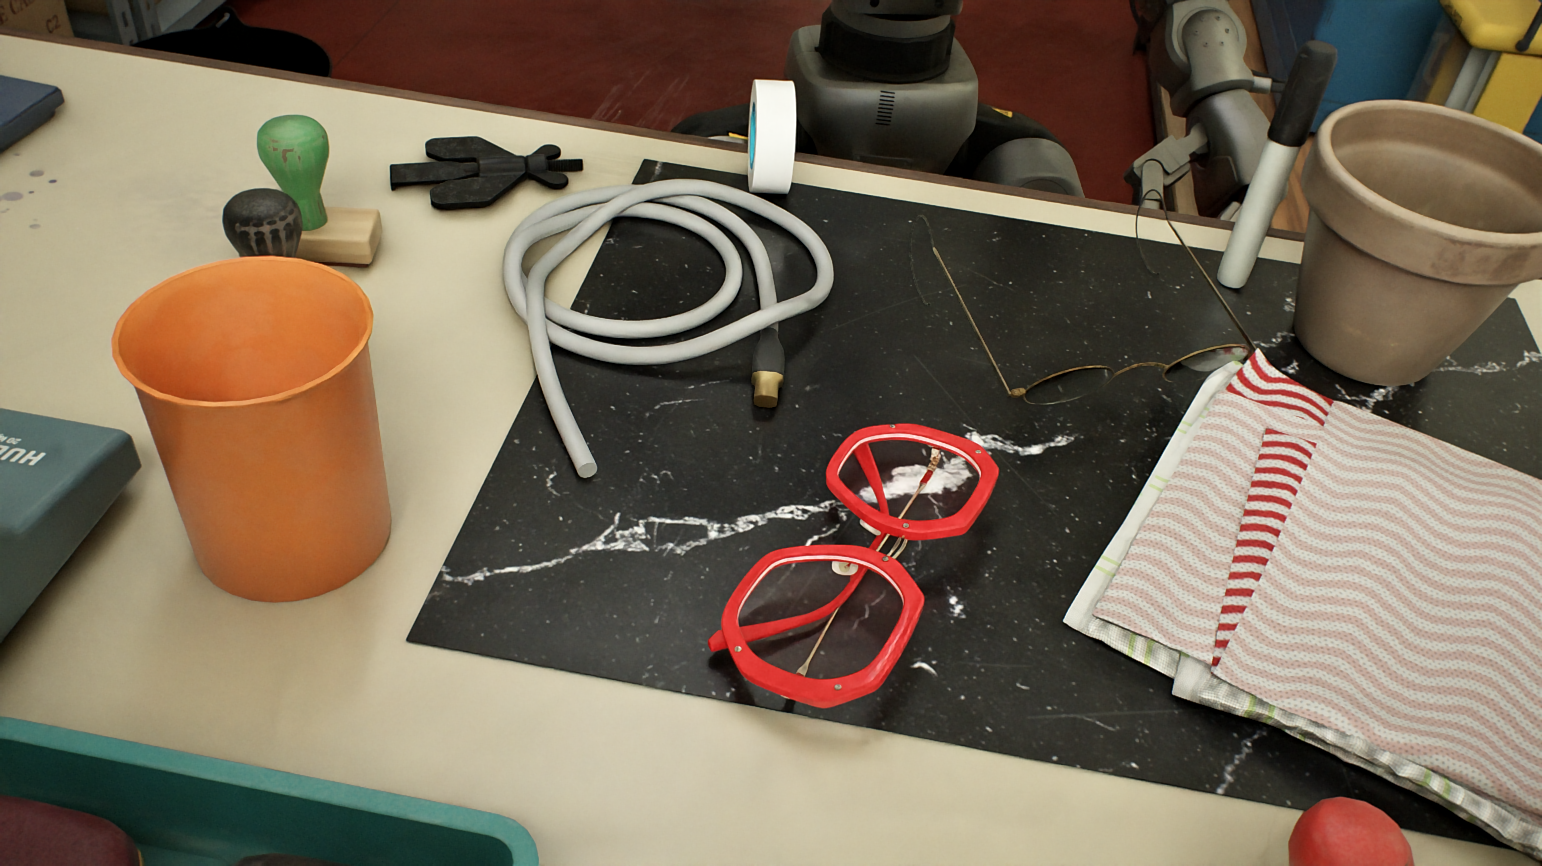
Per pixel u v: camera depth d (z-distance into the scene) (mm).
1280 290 642
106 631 430
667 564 472
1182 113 909
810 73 900
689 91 2488
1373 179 599
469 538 473
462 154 660
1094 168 2395
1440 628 462
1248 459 528
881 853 393
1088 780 419
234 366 451
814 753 417
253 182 640
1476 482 529
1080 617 463
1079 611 465
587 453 501
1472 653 454
